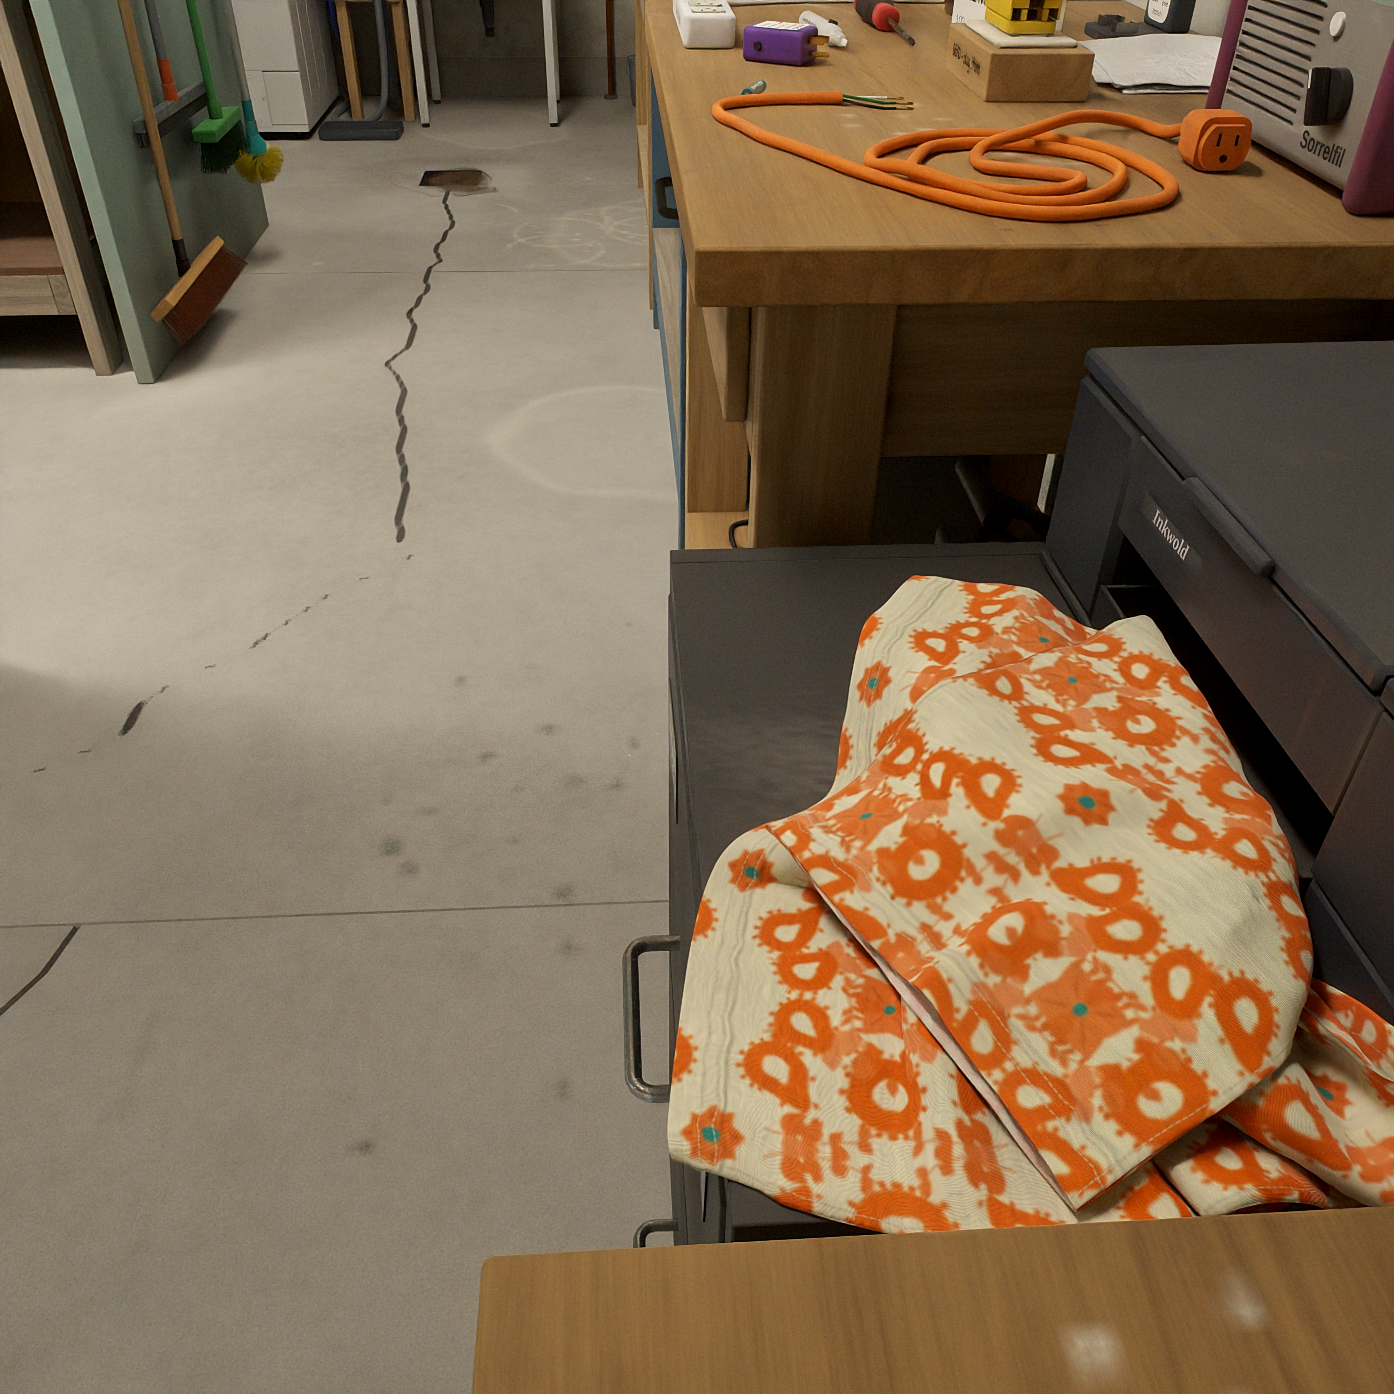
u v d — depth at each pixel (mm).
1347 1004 474
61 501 2299
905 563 788
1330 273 735
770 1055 479
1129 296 735
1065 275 725
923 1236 395
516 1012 1366
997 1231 396
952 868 507
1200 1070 431
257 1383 1049
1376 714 452
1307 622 496
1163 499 612
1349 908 474
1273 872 484
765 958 518
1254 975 449
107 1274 1124
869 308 791
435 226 3705
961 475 1165
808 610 743
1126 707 571
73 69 2367
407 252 3503
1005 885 494
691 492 1763
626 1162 1220
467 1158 1222
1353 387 656
